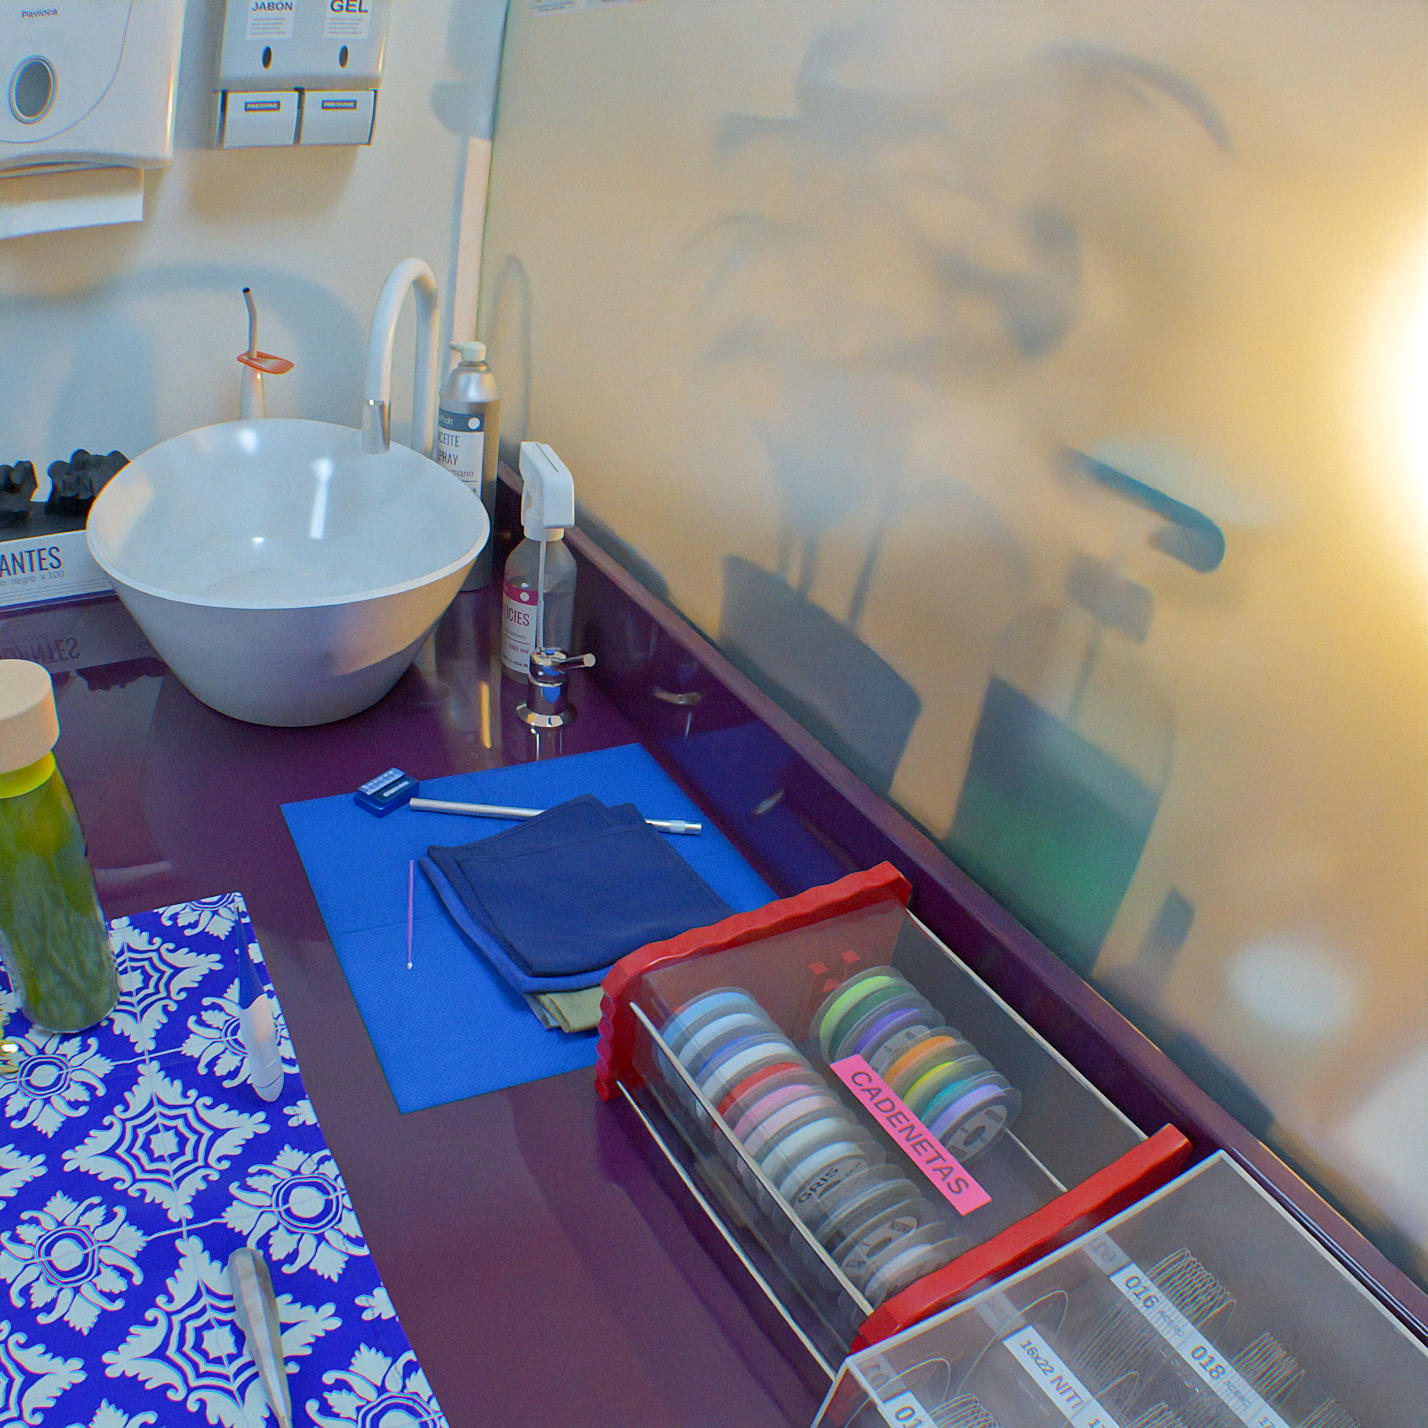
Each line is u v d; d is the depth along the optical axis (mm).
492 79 1042
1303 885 418
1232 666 440
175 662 771
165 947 592
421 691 893
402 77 995
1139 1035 493
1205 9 376
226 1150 479
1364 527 373
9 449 966
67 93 745
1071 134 459
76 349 960
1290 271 379
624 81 810
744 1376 418
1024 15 463
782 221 665
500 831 744
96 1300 385
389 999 593
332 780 768
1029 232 496
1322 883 410
